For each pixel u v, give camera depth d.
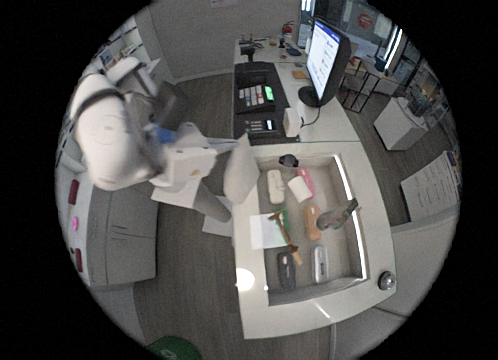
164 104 0.149
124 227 0.834
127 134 0.123
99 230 0.605
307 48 1.992
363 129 1.906
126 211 0.914
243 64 0.752
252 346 0.879
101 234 0.615
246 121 0.643
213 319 1.004
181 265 1.218
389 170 1.619
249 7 1.402
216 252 1.283
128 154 0.127
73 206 0.530
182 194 0.554
